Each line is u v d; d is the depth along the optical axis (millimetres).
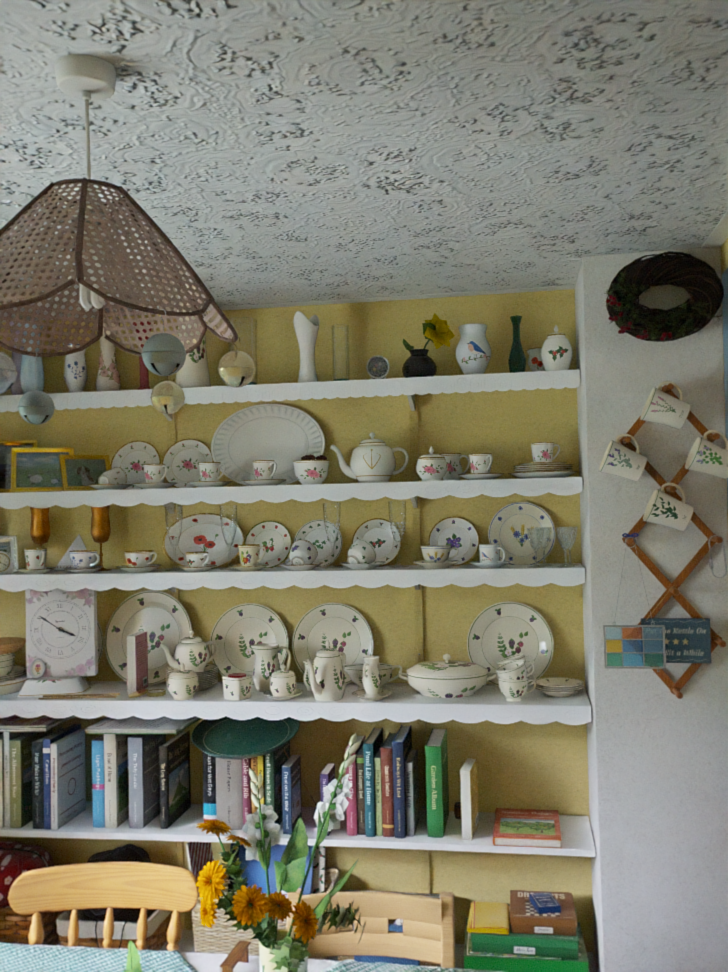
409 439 2961
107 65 1355
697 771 2443
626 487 2477
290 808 2751
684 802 2448
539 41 1326
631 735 2471
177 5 1210
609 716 2480
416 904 2111
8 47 1313
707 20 1286
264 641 3019
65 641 2954
